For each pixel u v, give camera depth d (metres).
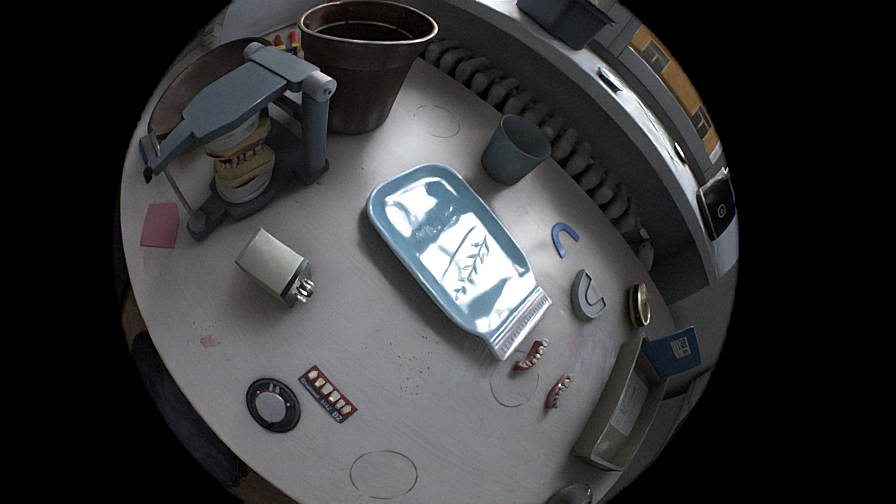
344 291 0.278
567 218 0.417
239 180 0.231
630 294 0.381
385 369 0.261
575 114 0.564
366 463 0.214
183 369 0.183
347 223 0.306
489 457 0.248
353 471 0.206
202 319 0.216
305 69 0.190
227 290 0.238
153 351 0.318
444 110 0.425
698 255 0.432
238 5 0.220
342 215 0.308
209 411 0.178
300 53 0.399
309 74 0.183
